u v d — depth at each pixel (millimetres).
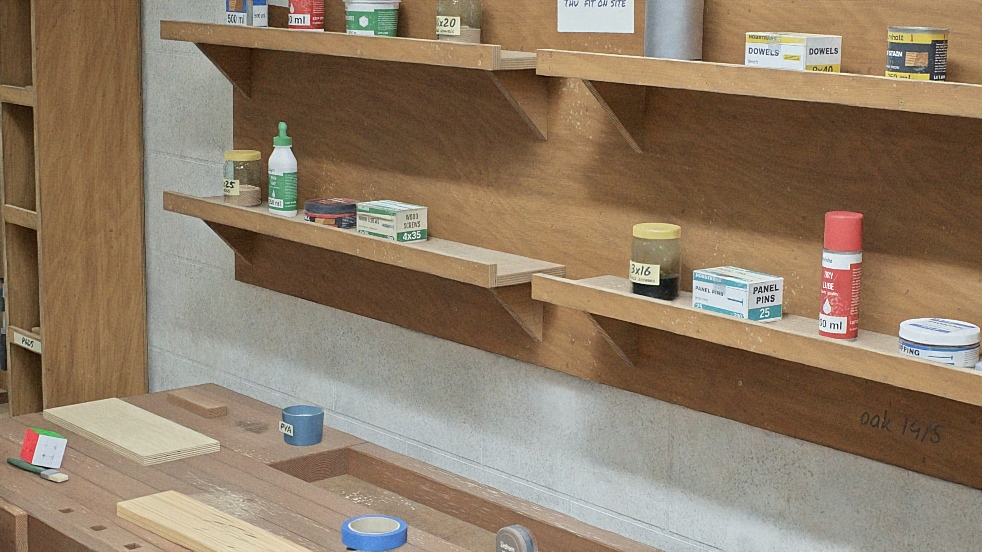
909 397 2303
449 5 2841
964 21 2173
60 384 3760
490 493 2962
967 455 2242
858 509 2418
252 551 2593
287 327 3473
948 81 2202
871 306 2335
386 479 3143
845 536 2441
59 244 3707
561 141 2767
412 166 3069
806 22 2365
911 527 2351
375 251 2902
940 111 2021
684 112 2557
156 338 3887
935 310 2256
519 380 2945
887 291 2312
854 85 2112
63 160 3683
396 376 3211
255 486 2977
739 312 2370
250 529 2691
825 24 2341
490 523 2928
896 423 2324
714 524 2633
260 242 3474
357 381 3308
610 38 2657
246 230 3485
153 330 3894
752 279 2376
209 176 3637
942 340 2119
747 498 2576
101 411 3369
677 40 2418
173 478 3013
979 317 2205
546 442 2909
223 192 3356
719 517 2624
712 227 2540
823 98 2151
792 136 2407
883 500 2382
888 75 2144
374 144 3147
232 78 3408
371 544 2663
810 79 2163
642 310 2435
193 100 3653
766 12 2417
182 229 3746
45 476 2987
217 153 3603
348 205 3107
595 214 2726
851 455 2417
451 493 3001
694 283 2437
